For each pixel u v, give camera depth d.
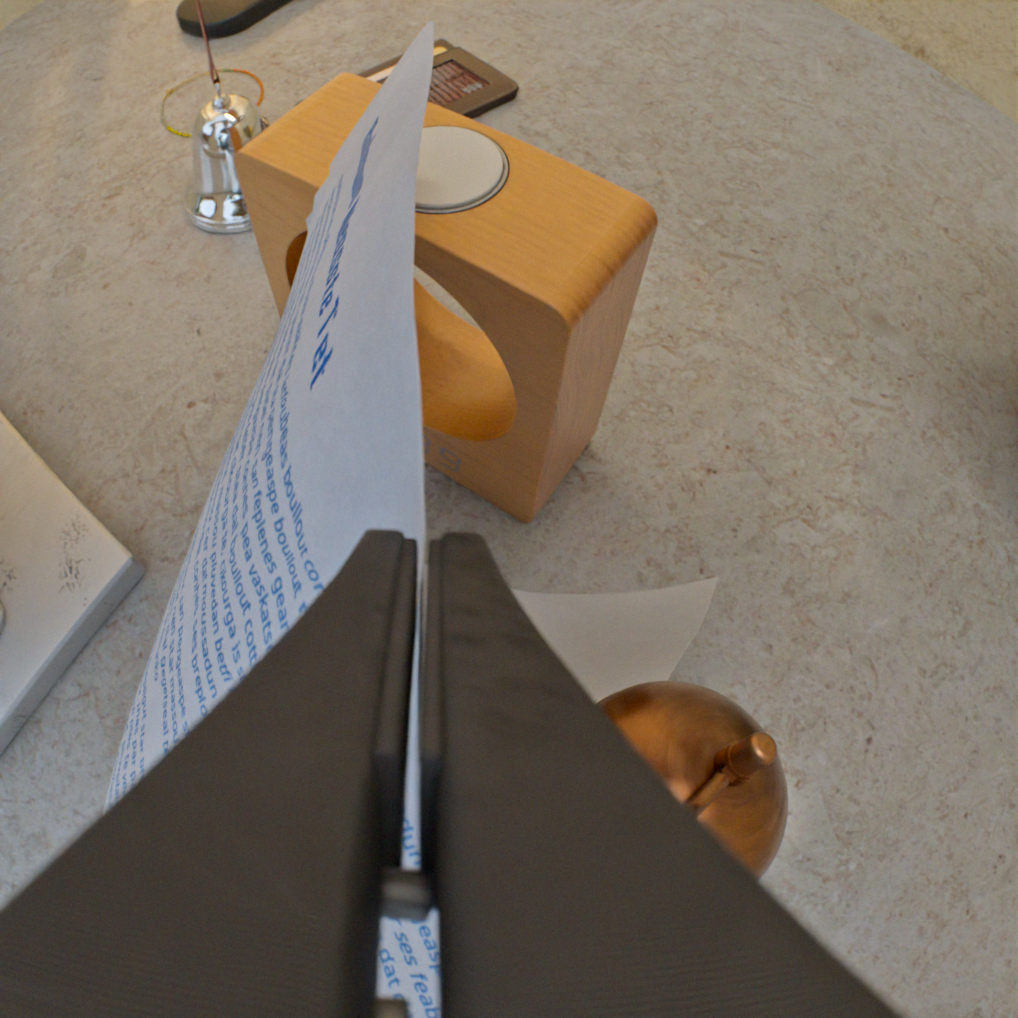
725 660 0.265
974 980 0.211
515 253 0.174
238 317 0.314
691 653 0.265
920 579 0.281
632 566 0.278
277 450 0.107
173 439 0.288
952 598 0.278
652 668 0.171
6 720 0.223
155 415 0.292
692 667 0.263
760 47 0.428
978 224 0.374
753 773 0.120
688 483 0.293
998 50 0.399
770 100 0.401
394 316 0.080
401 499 0.080
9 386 0.295
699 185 0.362
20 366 0.299
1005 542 0.290
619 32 0.420
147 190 0.346
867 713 0.258
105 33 0.416
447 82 0.378
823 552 0.284
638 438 0.299
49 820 0.223
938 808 0.242
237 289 0.320
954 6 0.396
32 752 0.233
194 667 0.120
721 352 0.319
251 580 0.108
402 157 0.105
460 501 0.284
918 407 0.315
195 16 0.397
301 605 0.100
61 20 0.430
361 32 0.408
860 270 0.347
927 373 0.324
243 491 0.117
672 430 0.302
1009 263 0.363
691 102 0.392
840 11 0.463
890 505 0.294
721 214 0.354
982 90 0.434
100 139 0.364
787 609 0.274
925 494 0.297
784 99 0.403
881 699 0.260
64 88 0.388
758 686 0.261
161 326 0.310
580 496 0.288
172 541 0.271
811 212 0.361
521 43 0.408
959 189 0.386
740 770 0.120
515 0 0.431
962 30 0.407
